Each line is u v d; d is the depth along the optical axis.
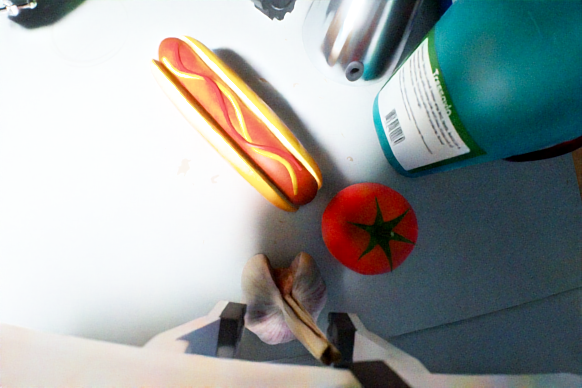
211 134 0.103
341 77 0.138
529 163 0.155
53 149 0.122
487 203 0.148
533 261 0.148
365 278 0.134
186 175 0.129
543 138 0.061
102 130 0.126
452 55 0.073
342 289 0.132
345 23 0.109
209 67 0.111
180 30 0.137
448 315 0.137
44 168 0.120
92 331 0.115
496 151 0.076
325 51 0.128
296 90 0.141
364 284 0.134
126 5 0.134
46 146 0.121
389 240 0.093
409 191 0.142
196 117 0.103
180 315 0.121
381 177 0.141
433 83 0.085
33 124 0.122
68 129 0.124
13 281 0.113
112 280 0.119
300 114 0.140
